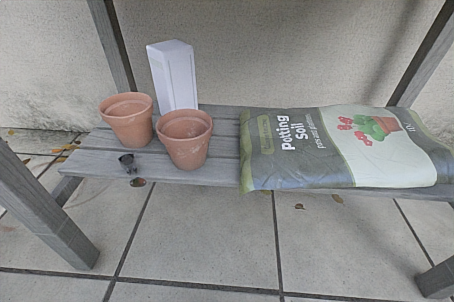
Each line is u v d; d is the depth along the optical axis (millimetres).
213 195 731
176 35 675
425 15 599
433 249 614
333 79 733
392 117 494
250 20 635
